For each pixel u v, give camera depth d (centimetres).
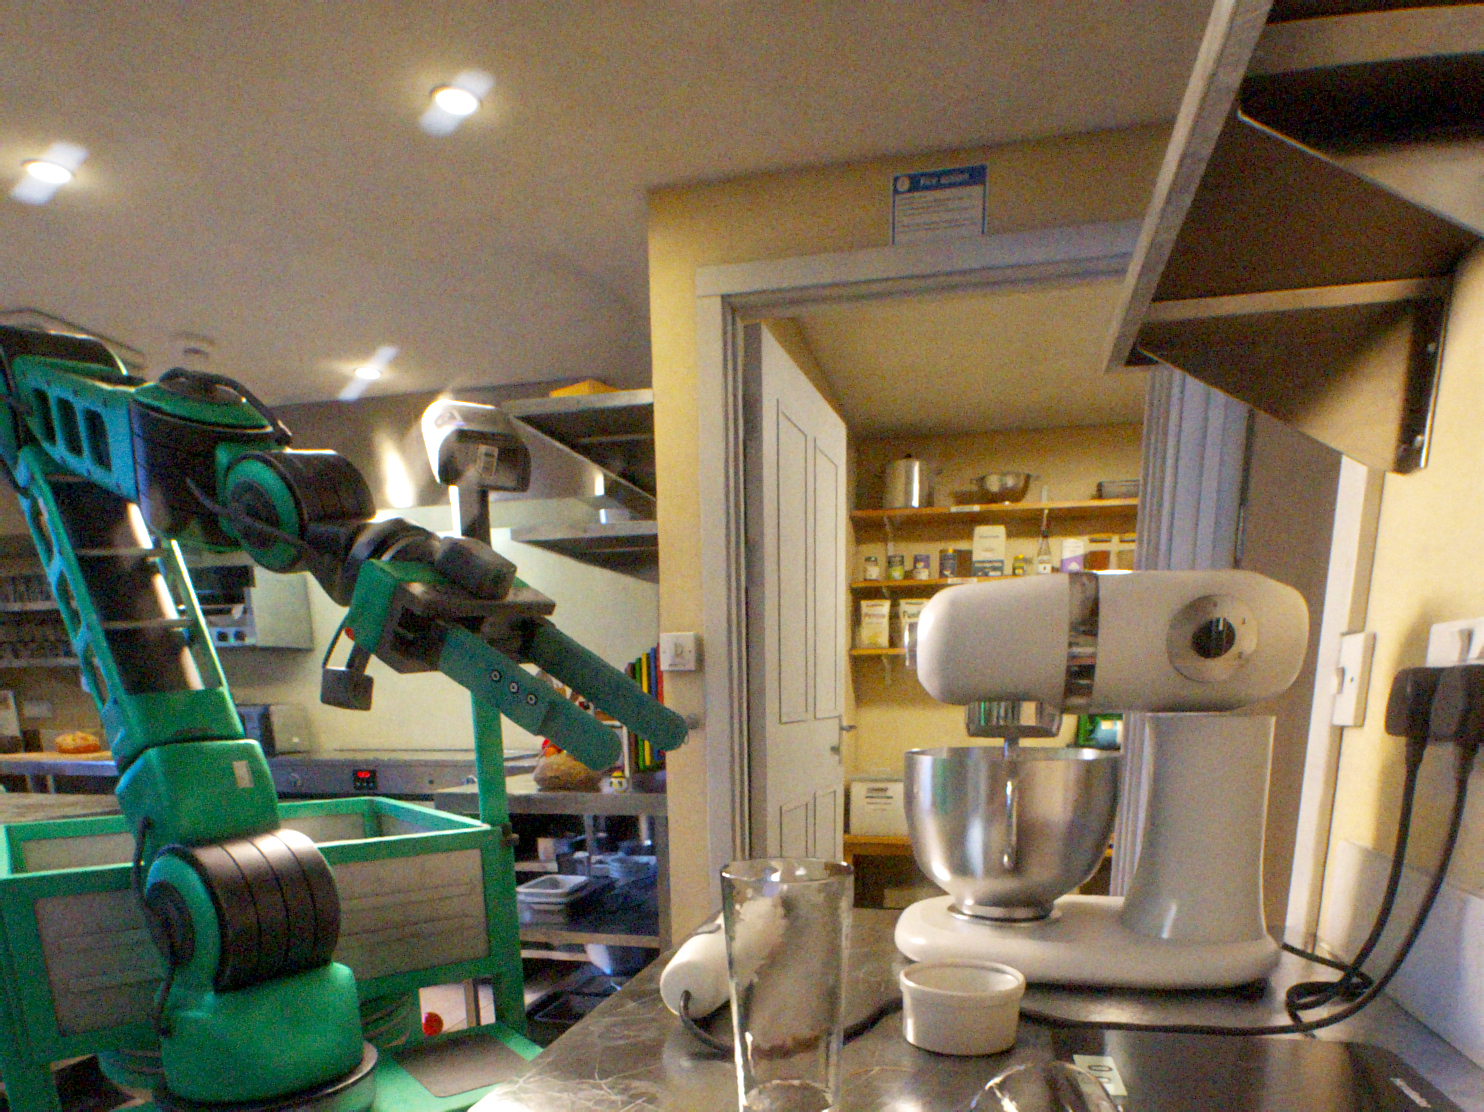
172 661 78.6
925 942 84.0
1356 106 47.2
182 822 75.5
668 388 209.5
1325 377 79.0
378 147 184.4
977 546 411.9
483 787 106.9
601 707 60.2
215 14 147.0
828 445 278.0
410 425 337.8
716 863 231.8
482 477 93.8
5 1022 82.1
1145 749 199.9
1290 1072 57.1
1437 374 74.7
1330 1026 69.9
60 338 75.9
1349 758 90.2
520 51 157.3
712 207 198.9
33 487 74.6
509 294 252.9
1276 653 76.1
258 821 80.7
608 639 391.3
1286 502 175.9
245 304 257.3
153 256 228.6
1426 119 46.7
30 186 195.8
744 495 244.8
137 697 75.2
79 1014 84.2
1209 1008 74.2
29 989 81.3
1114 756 87.5
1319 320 78.2
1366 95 47.0
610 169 193.1
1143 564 198.4
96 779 465.9
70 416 69.3
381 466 343.8
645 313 266.1
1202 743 78.9
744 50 157.6
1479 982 63.4
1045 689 81.1
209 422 57.5
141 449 58.3
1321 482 173.6
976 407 386.3
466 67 161.1
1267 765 79.6
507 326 274.8
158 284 244.2
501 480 94.8
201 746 77.1
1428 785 73.8
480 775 106.7
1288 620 75.8
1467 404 70.1
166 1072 77.7
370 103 170.6
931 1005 64.9
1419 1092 54.0
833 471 285.6
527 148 185.3
